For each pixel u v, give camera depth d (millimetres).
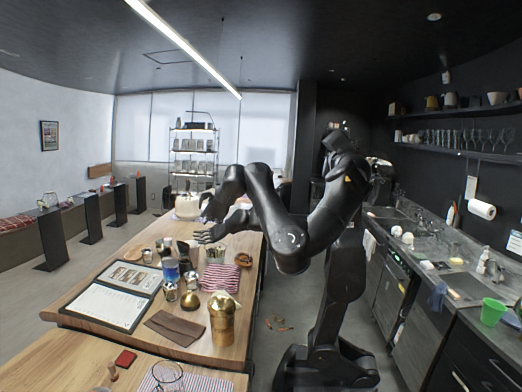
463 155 1498
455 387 898
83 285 836
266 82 3953
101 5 1132
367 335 1926
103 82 3250
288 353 1339
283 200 3659
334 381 1151
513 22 1072
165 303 873
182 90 4601
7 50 1835
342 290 933
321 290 2706
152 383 530
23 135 2531
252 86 4365
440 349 1022
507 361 710
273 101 4639
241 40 2042
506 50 1251
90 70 2442
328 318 1001
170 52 2292
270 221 639
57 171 3201
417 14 1100
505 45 1259
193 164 4661
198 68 3071
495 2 947
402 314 1606
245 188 803
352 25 1493
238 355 665
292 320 2183
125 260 1104
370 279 2284
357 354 1181
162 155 4884
